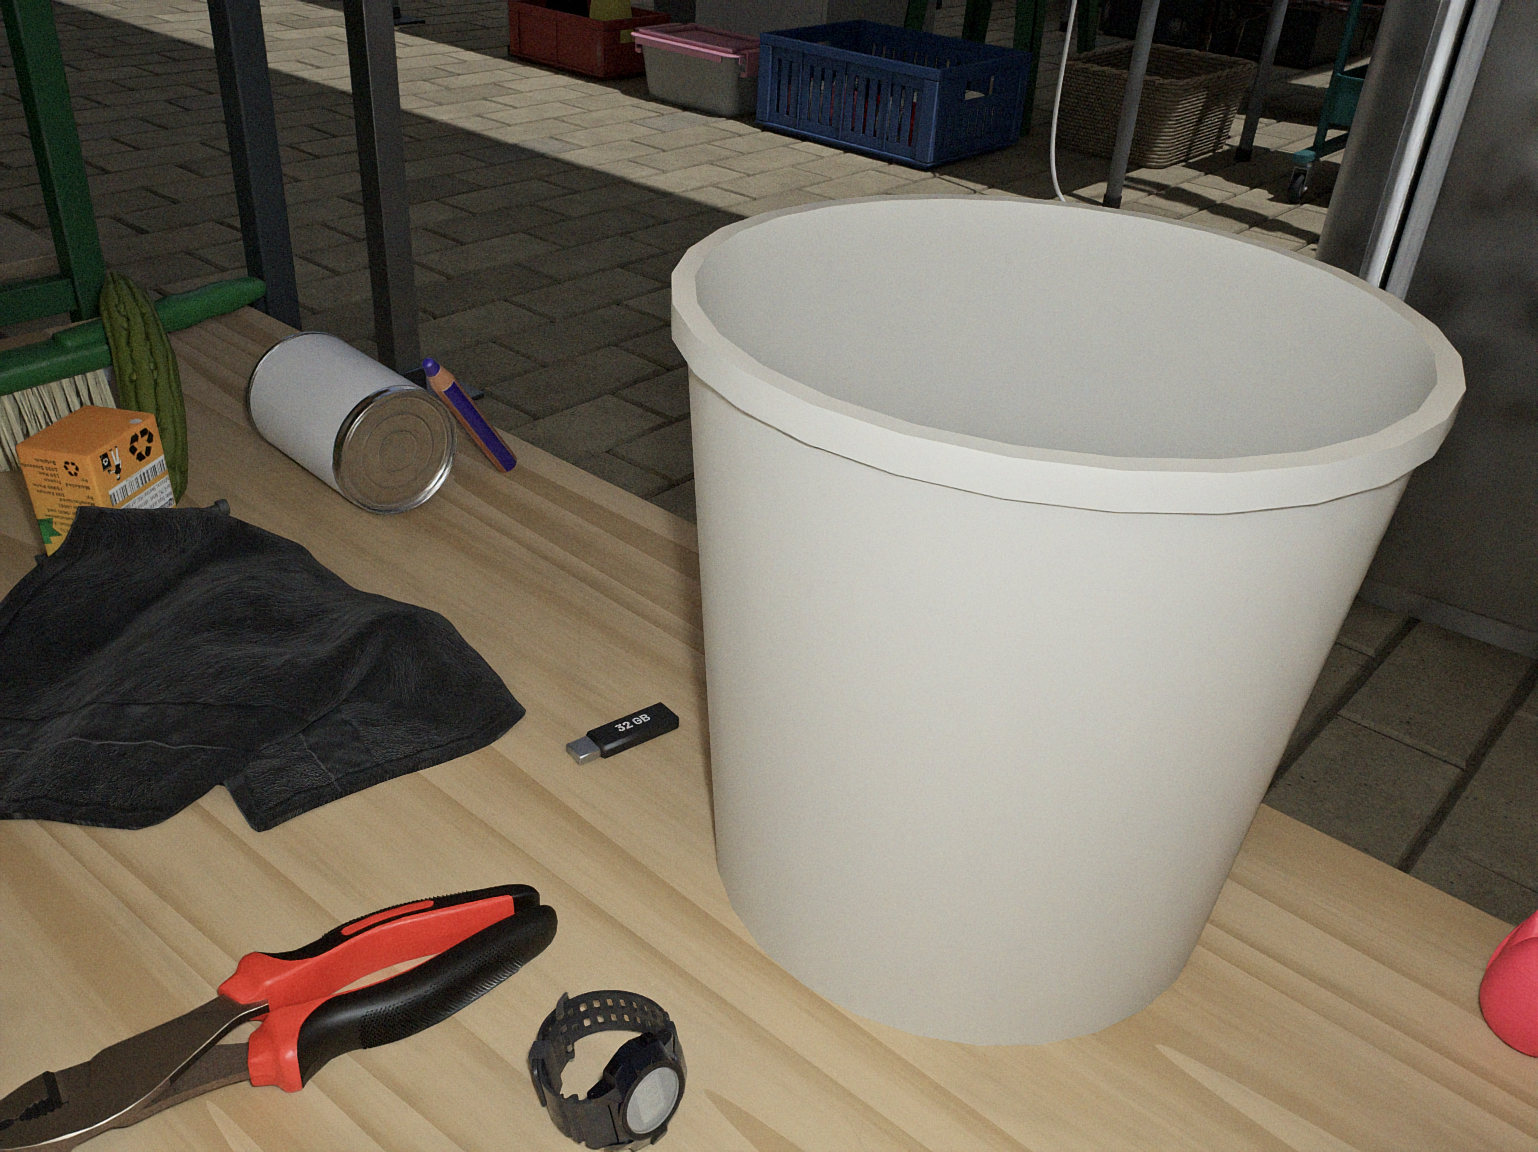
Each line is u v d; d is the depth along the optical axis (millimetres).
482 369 1489
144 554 648
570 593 747
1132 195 2283
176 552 665
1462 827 913
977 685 398
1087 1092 481
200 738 588
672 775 618
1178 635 385
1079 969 475
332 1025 465
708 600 482
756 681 455
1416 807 931
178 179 2045
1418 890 581
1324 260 1061
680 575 770
